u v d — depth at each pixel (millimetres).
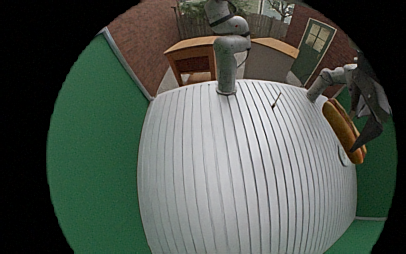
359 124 249
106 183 199
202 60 842
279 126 439
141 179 385
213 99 477
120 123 287
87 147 121
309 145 407
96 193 141
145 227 326
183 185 379
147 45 731
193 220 344
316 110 471
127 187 312
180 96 495
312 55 801
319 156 391
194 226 337
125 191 294
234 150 408
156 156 415
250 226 333
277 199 366
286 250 289
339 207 302
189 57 734
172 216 347
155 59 1191
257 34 2079
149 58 993
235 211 362
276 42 719
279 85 516
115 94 216
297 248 279
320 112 469
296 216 331
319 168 376
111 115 224
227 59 282
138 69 849
